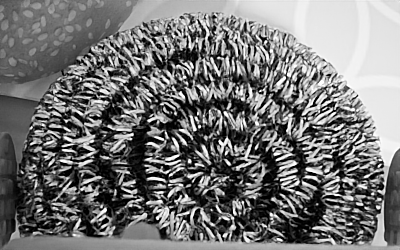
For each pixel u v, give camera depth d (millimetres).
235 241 131
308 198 131
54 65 165
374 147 144
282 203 132
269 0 195
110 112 130
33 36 157
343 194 140
